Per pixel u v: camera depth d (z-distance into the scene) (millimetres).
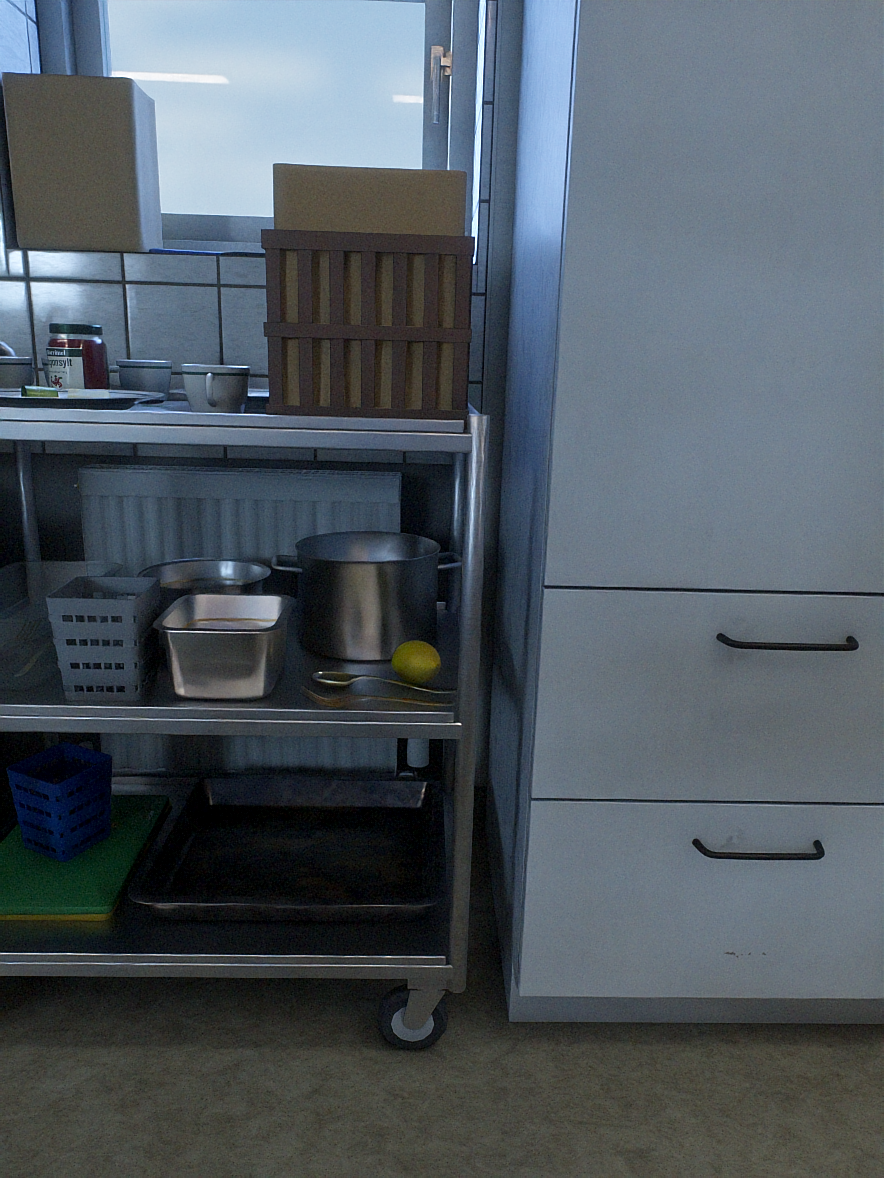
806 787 1097
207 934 1180
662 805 1099
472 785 1066
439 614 1483
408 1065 1180
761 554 1013
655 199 907
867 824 1113
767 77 879
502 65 1407
